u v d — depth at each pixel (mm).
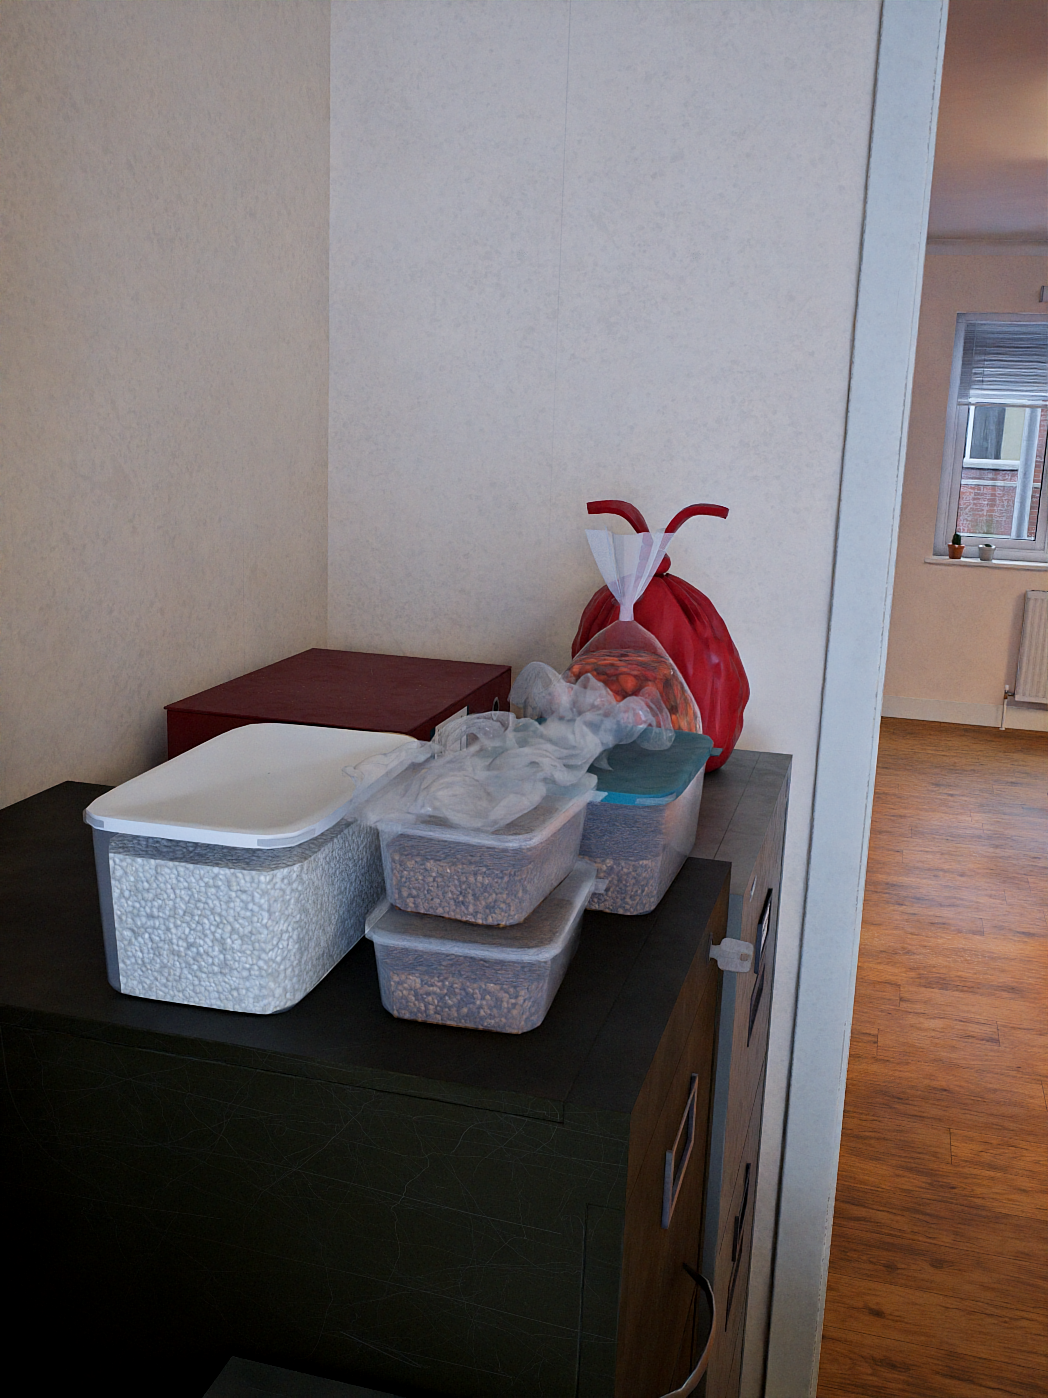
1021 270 6985
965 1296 2635
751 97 1510
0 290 1086
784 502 1588
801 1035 1696
